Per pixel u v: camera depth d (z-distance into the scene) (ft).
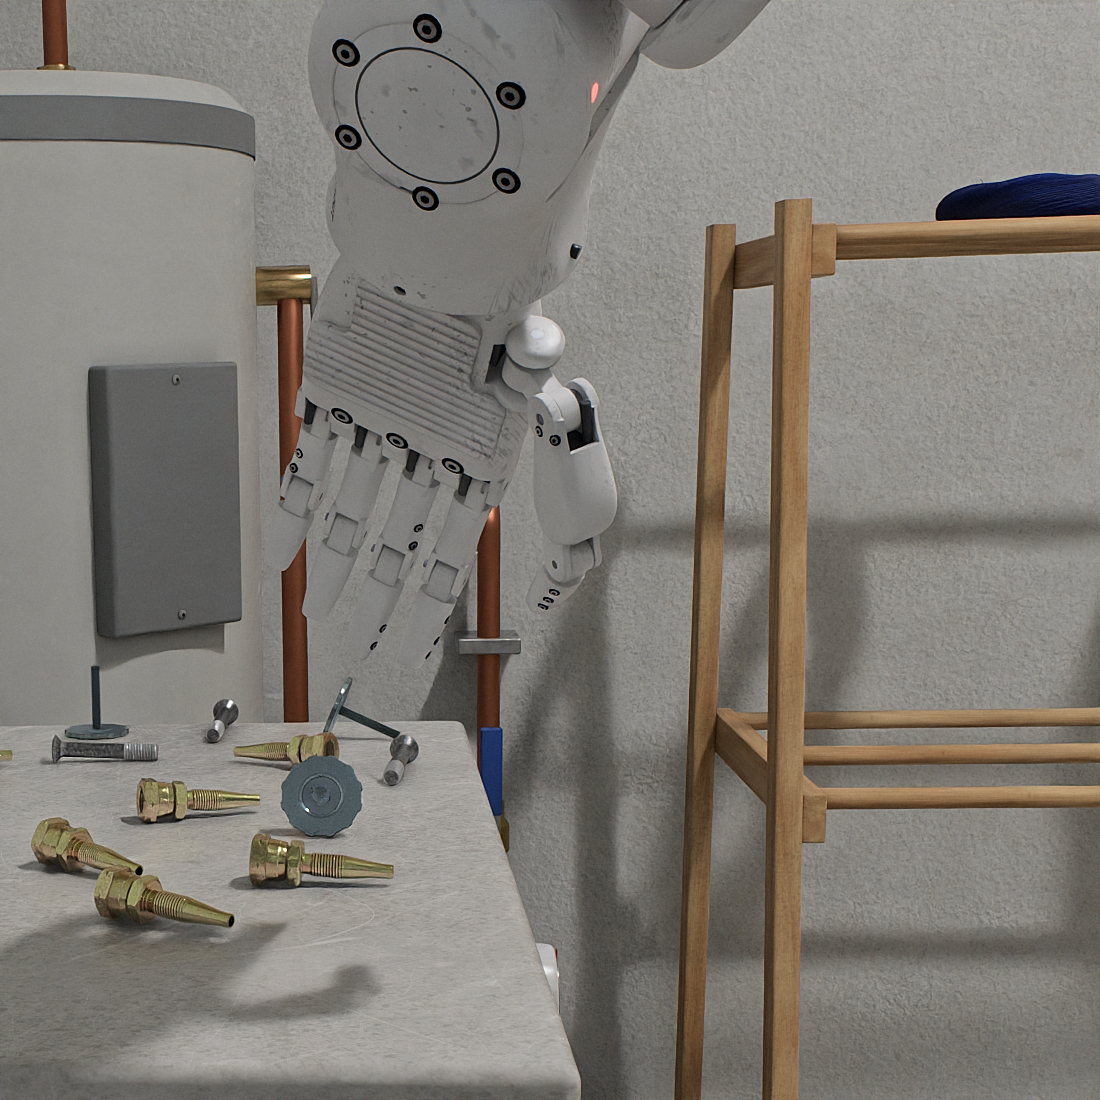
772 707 4.861
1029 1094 6.602
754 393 6.265
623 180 6.184
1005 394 6.192
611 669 6.473
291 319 5.474
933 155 6.081
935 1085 6.628
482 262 1.845
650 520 6.371
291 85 6.228
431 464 2.272
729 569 6.376
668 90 6.121
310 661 6.566
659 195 6.181
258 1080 2.038
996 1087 6.609
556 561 2.118
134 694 5.080
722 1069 6.689
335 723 3.915
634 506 6.368
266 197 6.299
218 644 5.259
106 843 2.997
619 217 6.205
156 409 4.935
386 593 2.401
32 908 2.652
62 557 4.944
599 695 6.493
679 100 6.123
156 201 4.911
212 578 5.122
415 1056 2.050
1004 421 6.207
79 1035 2.145
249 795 3.155
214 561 5.119
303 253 6.321
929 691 6.386
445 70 1.656
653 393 6.296
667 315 6.247
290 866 2.696
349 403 2.222
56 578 4.949
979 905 6.500
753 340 6.235
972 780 6.426
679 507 6.354
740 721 5.810
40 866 2.872
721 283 5.614
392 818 3.101
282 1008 2.213
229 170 5.123
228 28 6.214
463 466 2.212
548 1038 2.091
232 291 5.183
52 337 4.842
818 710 6.432
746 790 6.504
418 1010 2.192
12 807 3.261
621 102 6.141
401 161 1.756
